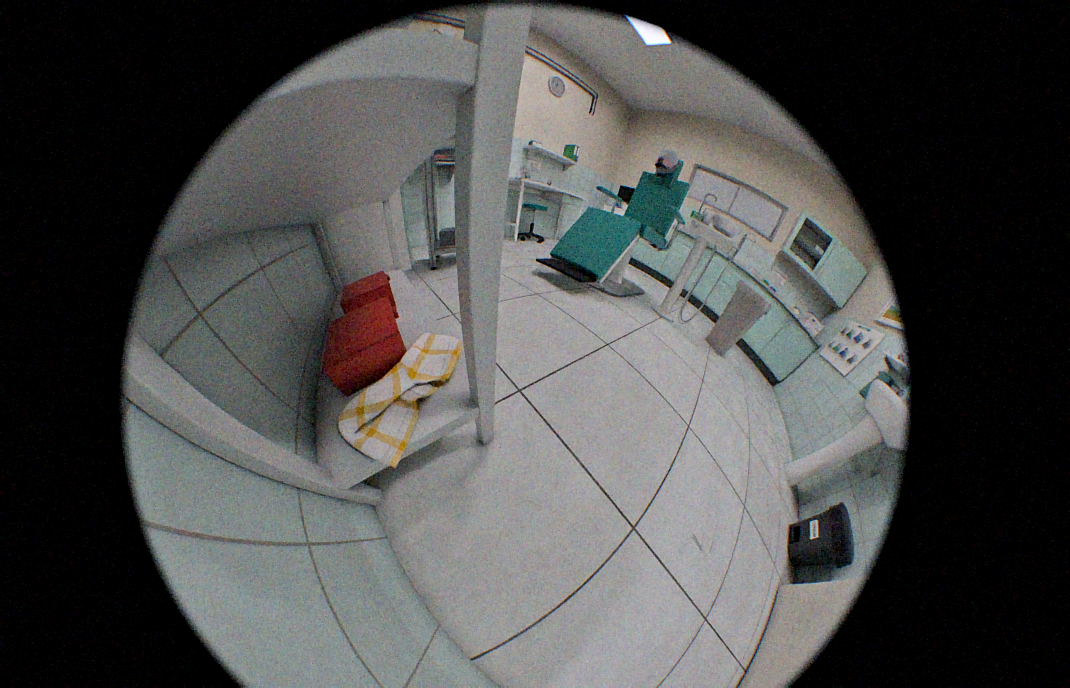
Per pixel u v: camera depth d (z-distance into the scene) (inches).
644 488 14.39
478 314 5.79
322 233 11.36
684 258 58.34
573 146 39.27
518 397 18.89
